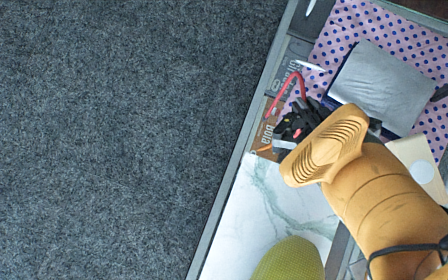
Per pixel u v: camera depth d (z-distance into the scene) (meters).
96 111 1.972
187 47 2.034
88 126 1.960
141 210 1.912
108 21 2.039
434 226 0.324
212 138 1.972
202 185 1.938
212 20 2.059
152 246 1.890
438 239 0.328
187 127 1.976
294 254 0.919
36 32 2.019
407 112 1.058
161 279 1.871
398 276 0.313
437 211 0.329
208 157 1.958
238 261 1.002
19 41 2.009
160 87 2.000
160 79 2.006
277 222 1.018
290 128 0.504
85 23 2.034
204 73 2.018
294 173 0.388
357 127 0.377
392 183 0.355
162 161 1.948
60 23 2.030
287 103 1.064
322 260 1.009
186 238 1.901
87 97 1.981
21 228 1.882
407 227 0.323
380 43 1.097
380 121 0.496
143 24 2.043
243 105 2.001
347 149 0.385
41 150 1.937
